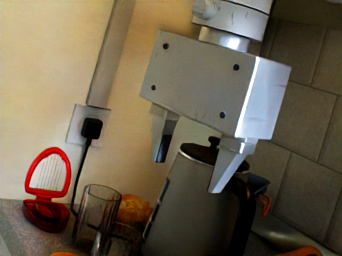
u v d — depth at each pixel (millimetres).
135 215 878
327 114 989
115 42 965
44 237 774
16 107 900
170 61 498
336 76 992
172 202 727
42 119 931
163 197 749
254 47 1189
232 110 433
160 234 723
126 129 1034
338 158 940
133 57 1015
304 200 983
